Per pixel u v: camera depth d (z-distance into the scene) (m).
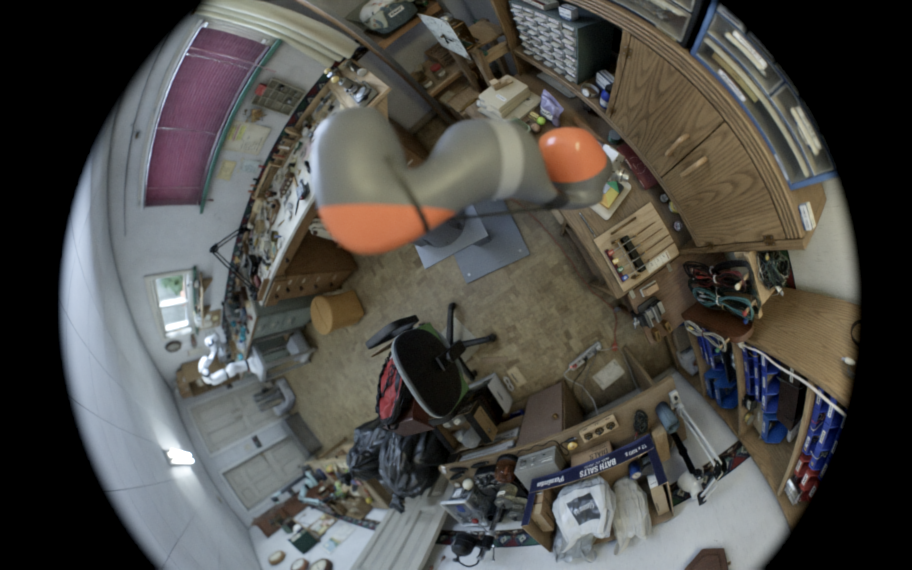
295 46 0.417
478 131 0.250
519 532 0.813
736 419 0.431
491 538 0.717
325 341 2.492
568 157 0.313
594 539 0.487
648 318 0.660
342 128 0.195
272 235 1.147
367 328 2.159
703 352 0.694
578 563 0.455
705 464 0.442
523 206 1.449
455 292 1.743
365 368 2.276
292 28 0.276
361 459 1.309
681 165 0.340
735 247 0.286
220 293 1.583
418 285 1.855
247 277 1.613
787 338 0.149
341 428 2.760
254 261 1.283
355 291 2.145
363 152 0.210
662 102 0.241
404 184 0.245
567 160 0.318
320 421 2.999
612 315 1.339
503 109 0.716
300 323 2.328
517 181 0.297
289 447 3.222
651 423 0.712
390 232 0.269
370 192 0.232
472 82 0.892
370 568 0.733
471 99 1.001
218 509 0.906
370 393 2.323
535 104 0.702
